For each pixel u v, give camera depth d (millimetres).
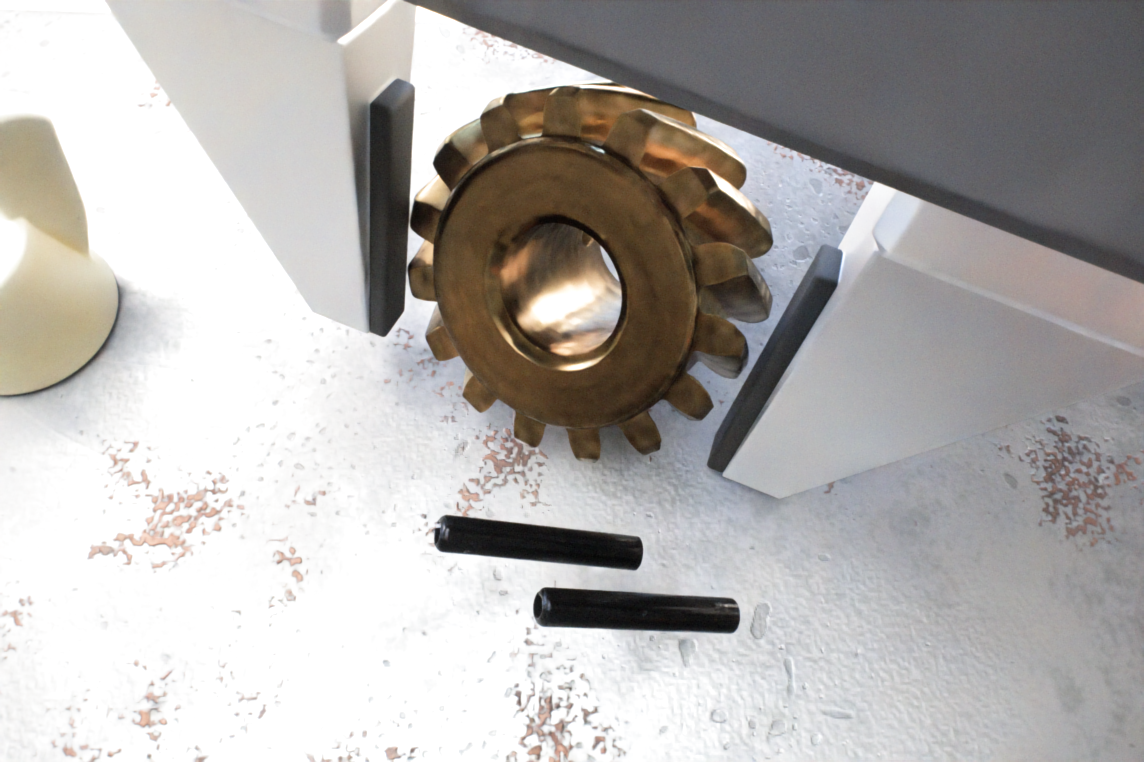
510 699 84
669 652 87
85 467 92
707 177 67
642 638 87
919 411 70
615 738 83
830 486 94
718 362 76
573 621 67
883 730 85
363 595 88
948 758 84
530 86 114
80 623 85
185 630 86
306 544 89
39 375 93
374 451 94
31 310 87
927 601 90
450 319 82
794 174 110
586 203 71
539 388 80
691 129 71
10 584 87
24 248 85
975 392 66
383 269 81
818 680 86
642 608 69
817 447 78
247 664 85
